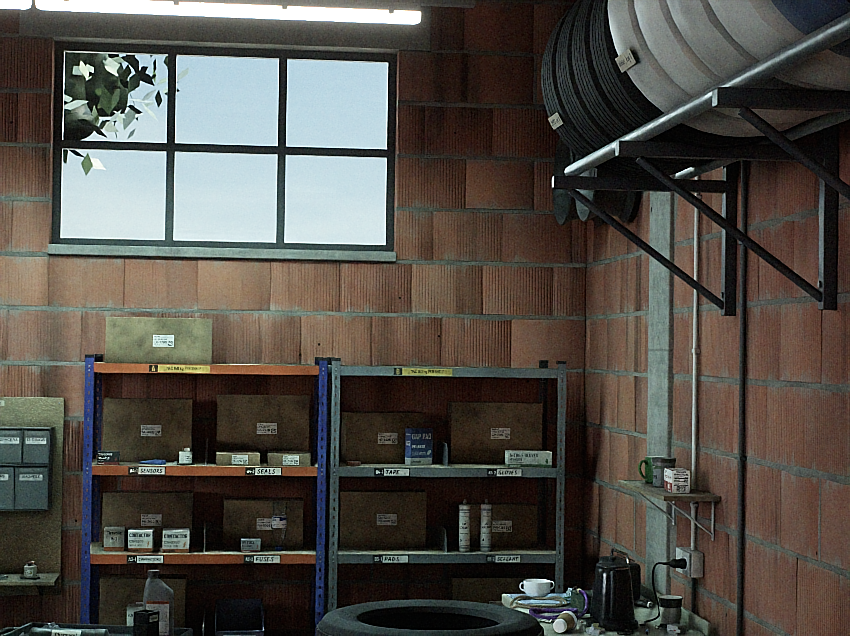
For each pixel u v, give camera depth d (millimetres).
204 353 6977
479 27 7562
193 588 7359
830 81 3308
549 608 5869
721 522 5415
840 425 4364
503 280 7555
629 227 6771
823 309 4399
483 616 4773
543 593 6143
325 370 6967
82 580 6829
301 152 7572
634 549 6593
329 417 7446
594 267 7425
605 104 4495
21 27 7306
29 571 7059
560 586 7073
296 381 7431
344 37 7481
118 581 7097
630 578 5548
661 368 6139
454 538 7508
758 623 5022
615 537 6930
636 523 6569
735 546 5262
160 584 5525
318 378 7410
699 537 5675
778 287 4889
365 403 7469
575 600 5931
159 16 7381
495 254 7551
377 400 7476
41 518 7260
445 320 7519
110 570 7315
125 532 7101
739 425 5170
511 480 7542
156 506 7124
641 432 6511
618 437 6899
